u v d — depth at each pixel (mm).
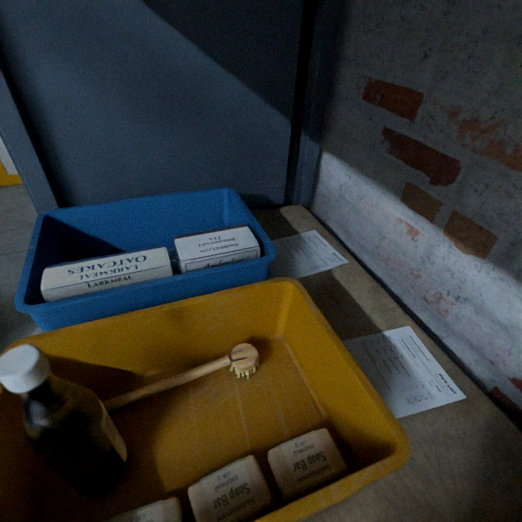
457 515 380
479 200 512
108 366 459
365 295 662
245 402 469
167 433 431
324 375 445
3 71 543
